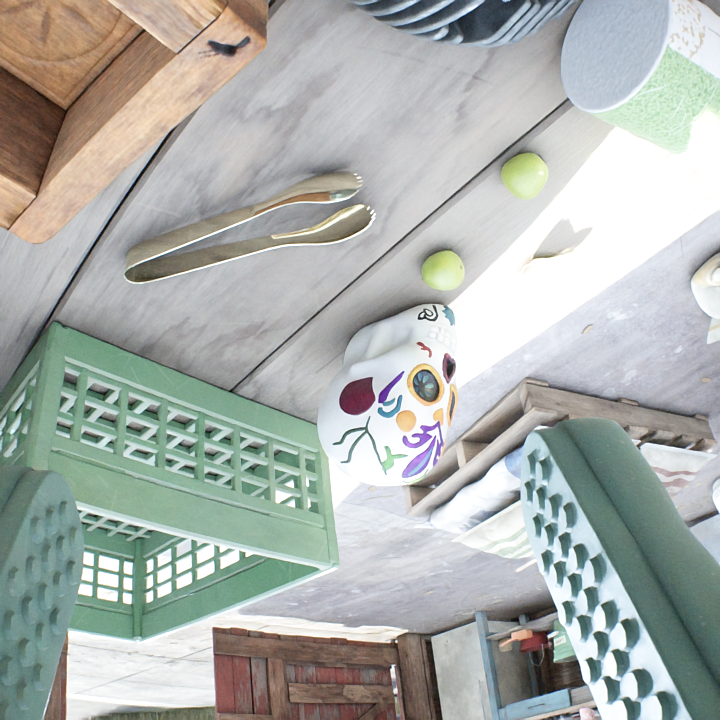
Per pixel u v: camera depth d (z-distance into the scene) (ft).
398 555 10.702
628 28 0.865
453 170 1.260
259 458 1.747
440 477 8.424
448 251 1.410
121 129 0.798
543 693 14.661
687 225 1.436
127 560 2.475
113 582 10.761
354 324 1.613
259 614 12.970
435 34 0.884
